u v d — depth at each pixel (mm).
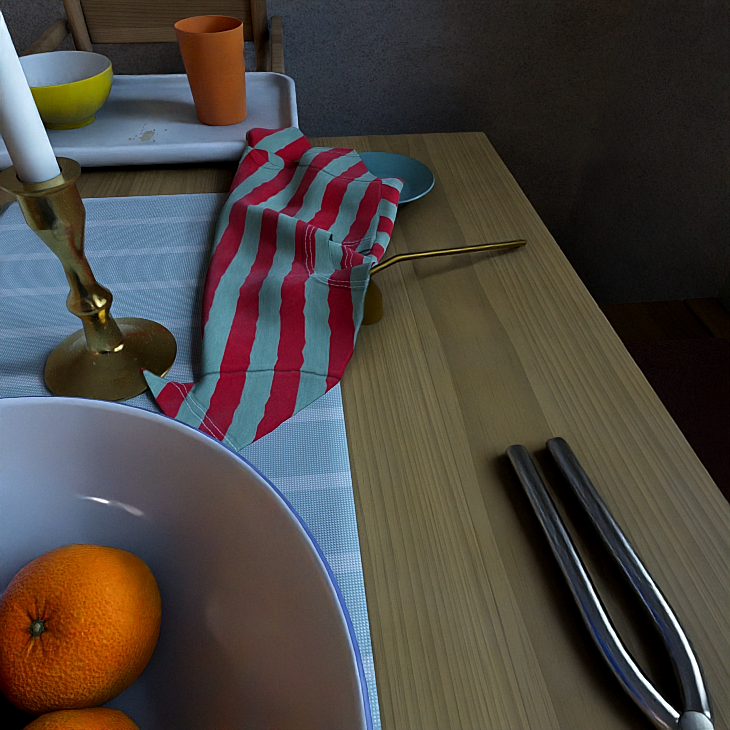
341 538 312
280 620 222
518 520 323
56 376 391
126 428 254
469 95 1279
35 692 204
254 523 232
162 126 678
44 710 206
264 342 419
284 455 352
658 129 1125
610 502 332
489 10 1167
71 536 265
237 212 521
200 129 673
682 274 1084
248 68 1190
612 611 287
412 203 583
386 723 250
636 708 253
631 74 1201
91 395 380
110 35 980
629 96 1214
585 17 1197
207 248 517
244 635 230
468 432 369
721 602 291
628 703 257
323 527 317
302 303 432
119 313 449
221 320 429
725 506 331
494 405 386
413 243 529
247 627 231
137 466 261
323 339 420
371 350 423
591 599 278
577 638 277
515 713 254
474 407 384
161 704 234
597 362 417
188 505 255
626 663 258
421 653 271
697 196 1028
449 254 469
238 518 239
